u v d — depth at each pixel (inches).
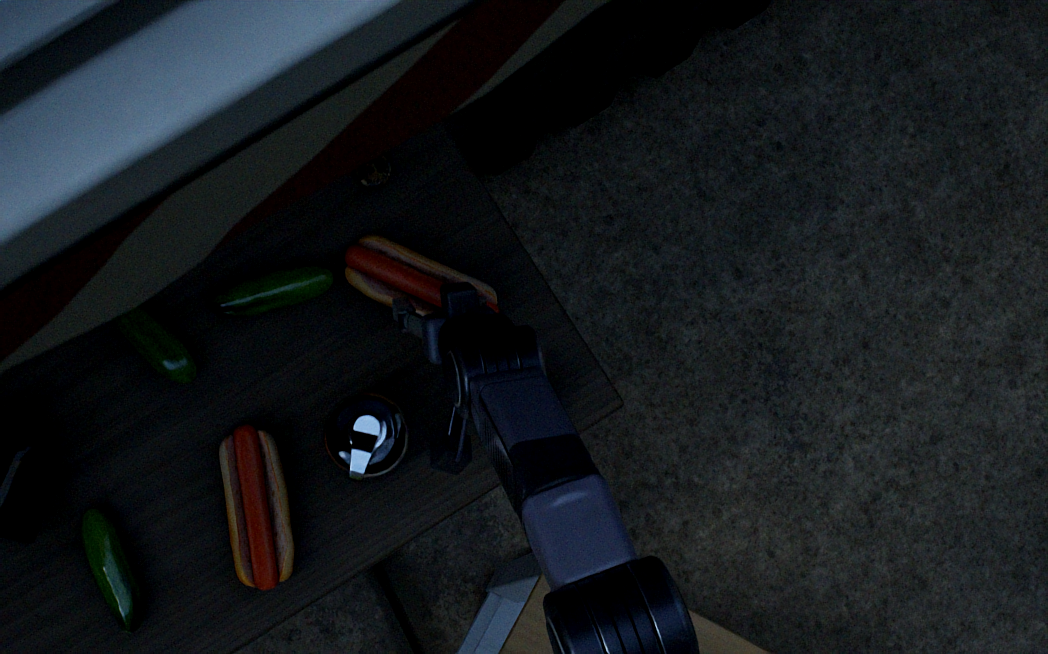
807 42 121.16
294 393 80.29
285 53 32.79
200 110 32.66
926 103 121.19
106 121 32.52
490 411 66.92
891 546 118.64
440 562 117.22
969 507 119.09
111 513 79.49
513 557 117.46
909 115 121.07
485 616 111.73
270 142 36.01
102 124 32.52
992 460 119.42
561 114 117.88
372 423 74.53
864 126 120.87
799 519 118.51
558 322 81.09
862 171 120.61
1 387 79.72
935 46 121.55
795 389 119.20
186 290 80.45
